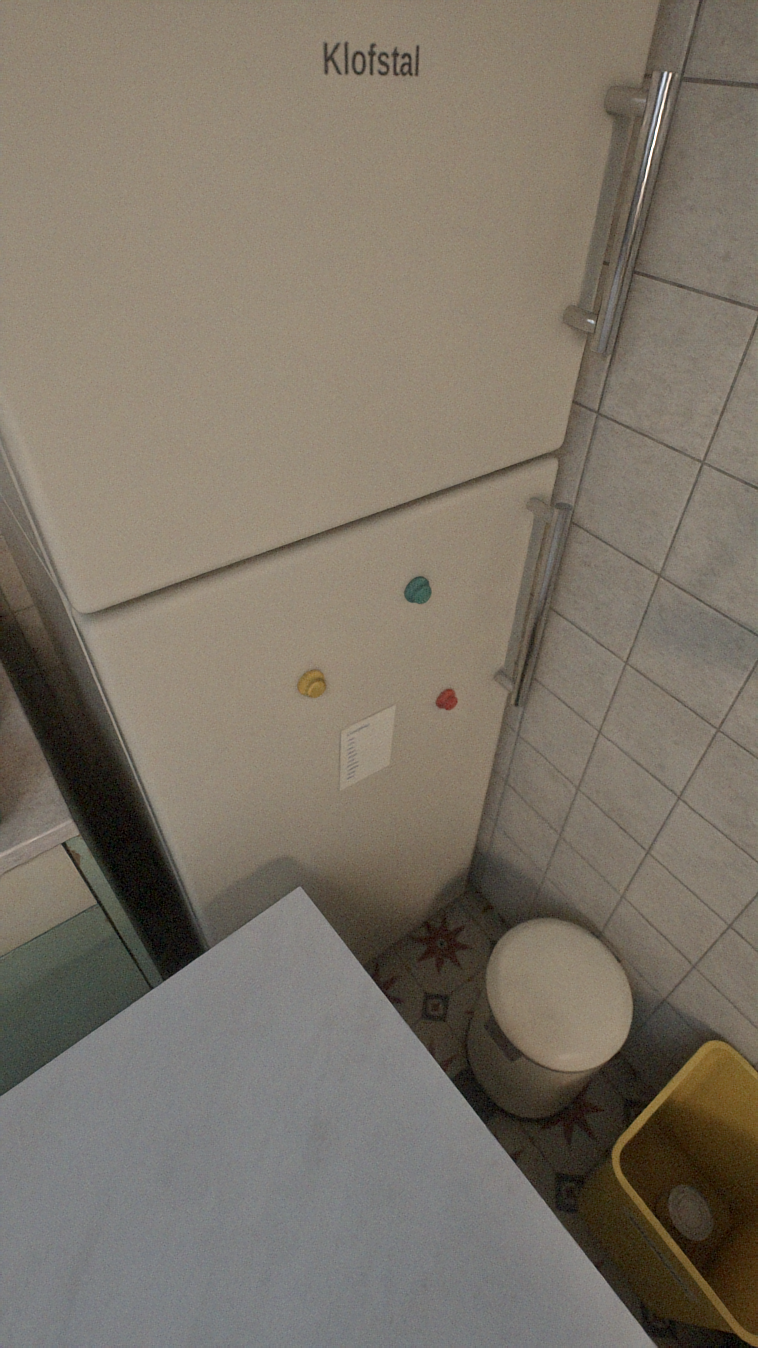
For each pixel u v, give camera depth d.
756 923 0.919
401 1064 0.717
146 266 0.417
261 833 0.883
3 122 0.340
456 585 0.823
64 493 0.468
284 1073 0.706
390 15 0.418
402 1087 0.701
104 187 0.381
